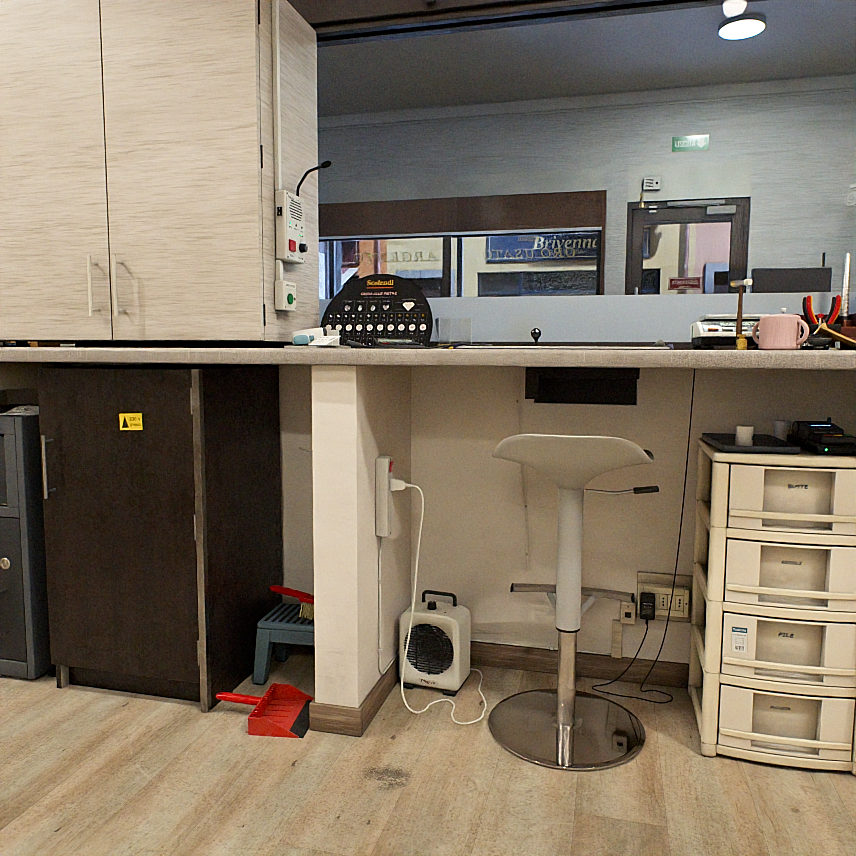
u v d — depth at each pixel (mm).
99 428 1981
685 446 2085
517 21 2125
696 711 1930
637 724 1910
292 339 2014
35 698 2060
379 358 1721
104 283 2006
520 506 2220
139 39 1911
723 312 2031
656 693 2109
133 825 1511
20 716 1958
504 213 6016
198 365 2352
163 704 2029
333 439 1813
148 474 1957
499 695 2092
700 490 2019
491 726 1899
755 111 5953
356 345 1853
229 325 1925
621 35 5029
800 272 2056
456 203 6106
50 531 2053
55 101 1991
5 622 2160
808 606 1676
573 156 6337
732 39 4997
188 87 1890
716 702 1757
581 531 1844
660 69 5628
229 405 2048
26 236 2054
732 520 1709
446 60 5475
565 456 1707
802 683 1694
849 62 5475
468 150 6554
